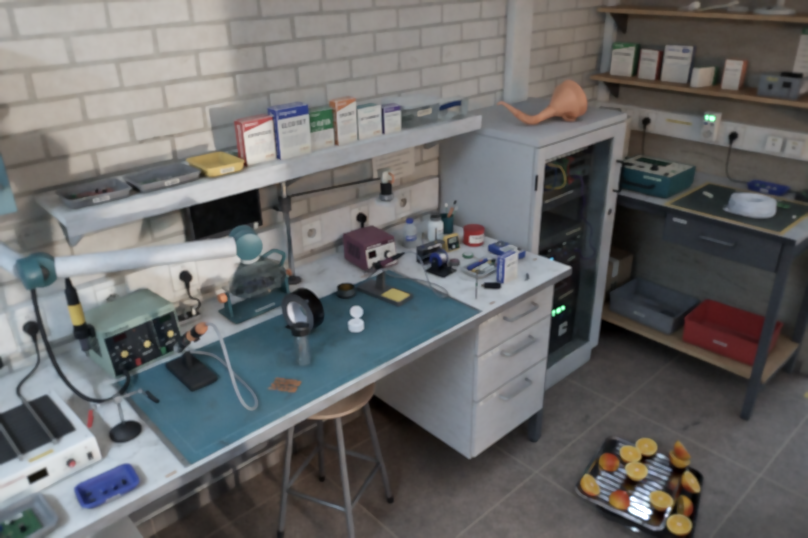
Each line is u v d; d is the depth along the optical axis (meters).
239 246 1.496
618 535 2.234
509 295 2.134
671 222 2.731
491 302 2.092
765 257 2.490
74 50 1.653
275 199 2.207
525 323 2.267
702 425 2.744
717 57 2.922
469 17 2.575
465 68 2.645
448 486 2.452
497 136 2.429
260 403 1.632
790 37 2.690
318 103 2.208
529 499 2.388
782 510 2.322
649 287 3.368
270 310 2.068
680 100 3.103
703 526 2.263
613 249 3.440
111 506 1.336
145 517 2.243
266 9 1.975
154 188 1.690
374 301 2.105
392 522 2.301
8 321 1.700
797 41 2.675
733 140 2.927
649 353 3.242
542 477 2.487
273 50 2.032
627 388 2.985
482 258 2.364
